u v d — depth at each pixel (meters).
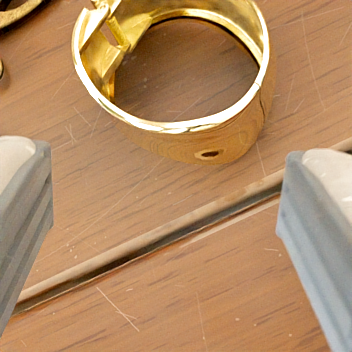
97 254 0.204
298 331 0.185
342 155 0.084
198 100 0.212
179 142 0.180
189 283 0.195
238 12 0.200
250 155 0.203
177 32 0.220
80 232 0.207
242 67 0.212
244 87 0.209
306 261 0.078
